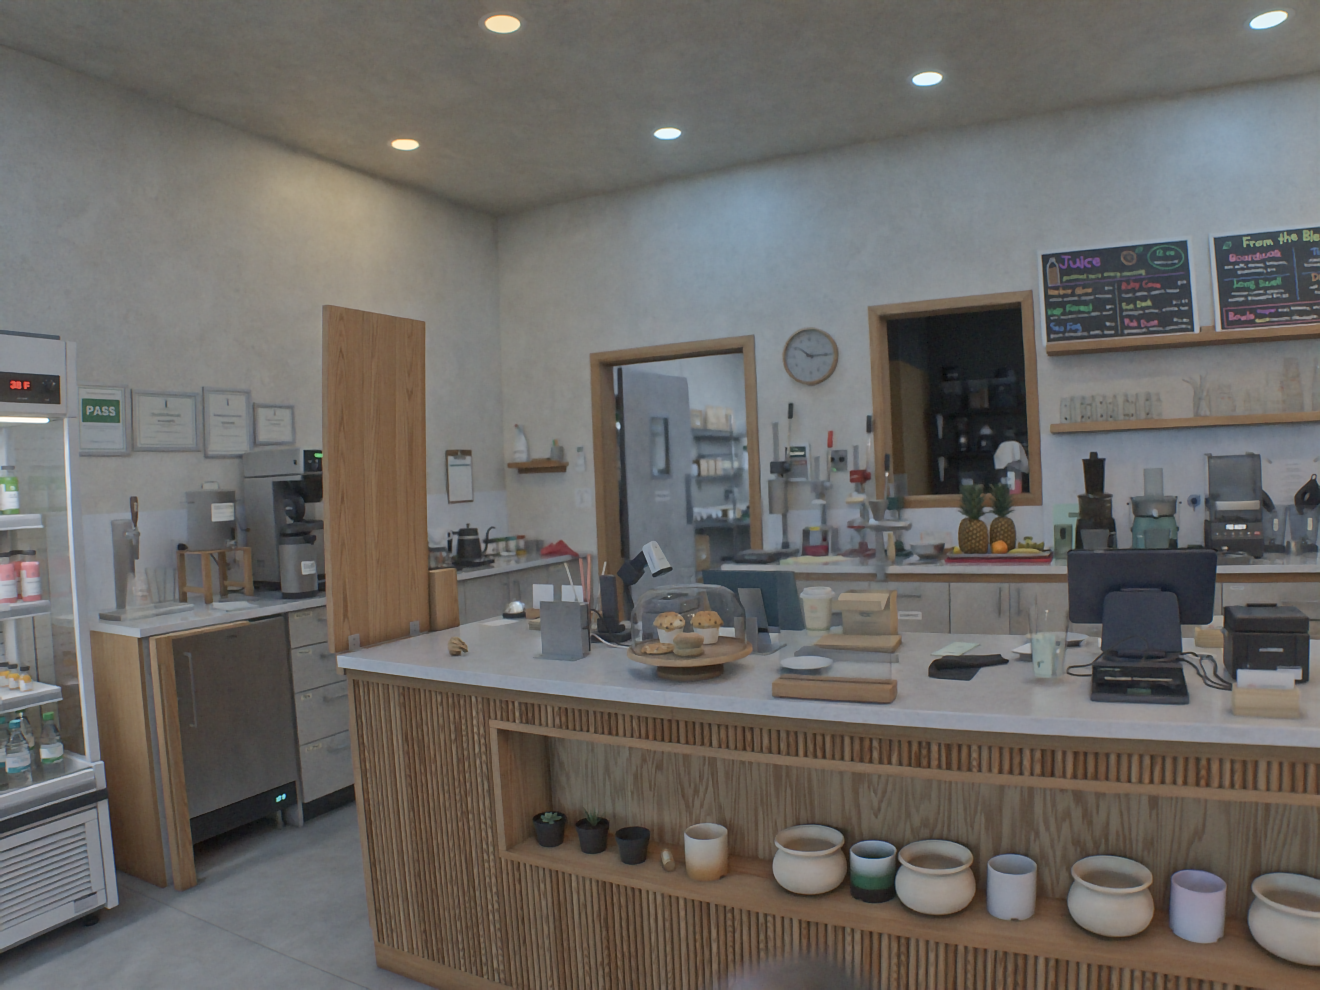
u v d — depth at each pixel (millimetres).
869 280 4440
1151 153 3791
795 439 4651
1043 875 1663
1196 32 3147
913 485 5974
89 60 3009
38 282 2968
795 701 1662
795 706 1655
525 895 2012
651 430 5666
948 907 1596
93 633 2832
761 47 3338
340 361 2280
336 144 4075
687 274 4910
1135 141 3820
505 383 5512
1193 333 3577
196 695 2884
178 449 3485
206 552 3278
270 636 3186
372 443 2391
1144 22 3083
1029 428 4088
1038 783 1478
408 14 2924
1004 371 6086
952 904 1595
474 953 2100
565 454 5318
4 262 2861
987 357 6409
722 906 1773
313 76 3332
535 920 2006
